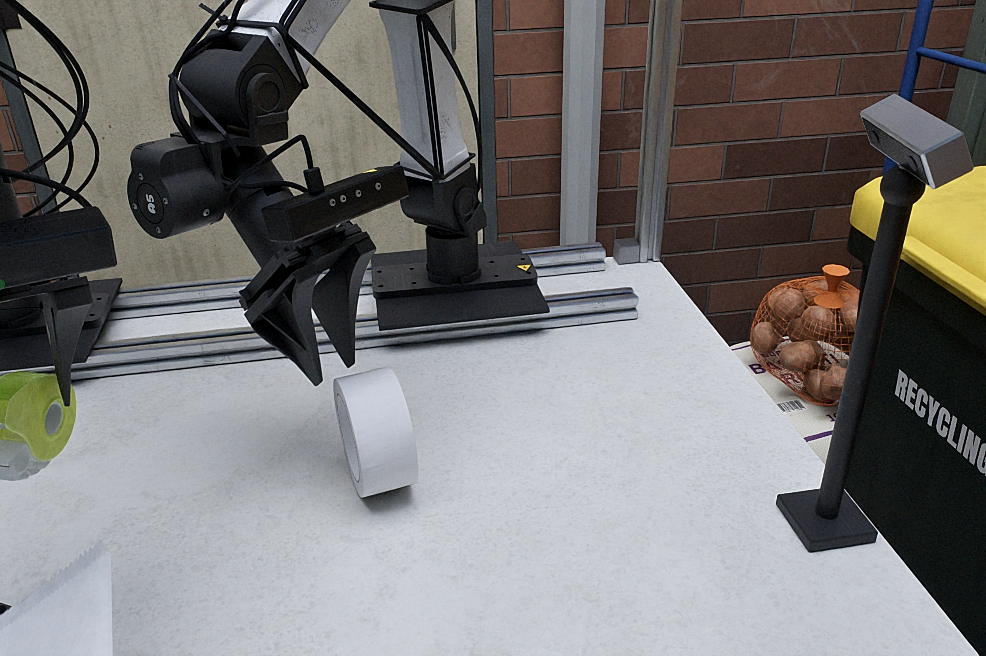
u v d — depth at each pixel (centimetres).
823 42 176.4
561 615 63.4
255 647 61.5
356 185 64.8
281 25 66.4
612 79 173.3
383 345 97.5
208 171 66.6
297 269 69.8
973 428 99.5
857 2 173.3
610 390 88.9
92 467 79.8
